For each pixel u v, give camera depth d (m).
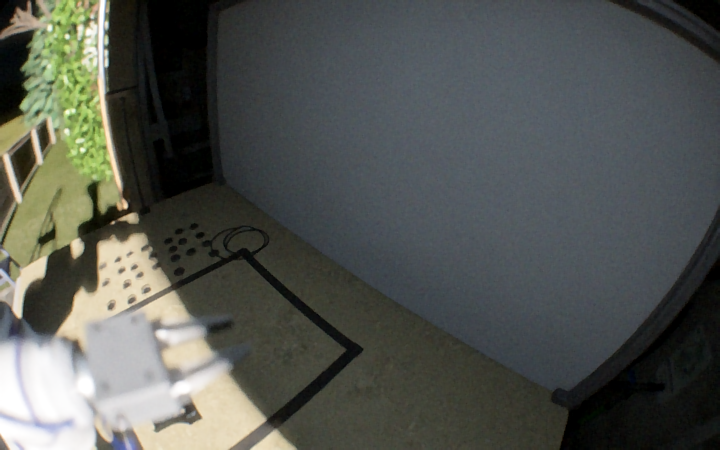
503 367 0.672
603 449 0.678
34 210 1.860
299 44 0.704
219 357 0.236
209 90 1.094
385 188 0.719
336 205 0.867
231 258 0.920
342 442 0.475
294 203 1.014
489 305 0.643
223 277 0.837
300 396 0.558
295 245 1.038
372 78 0.611
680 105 0.218
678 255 0.292
